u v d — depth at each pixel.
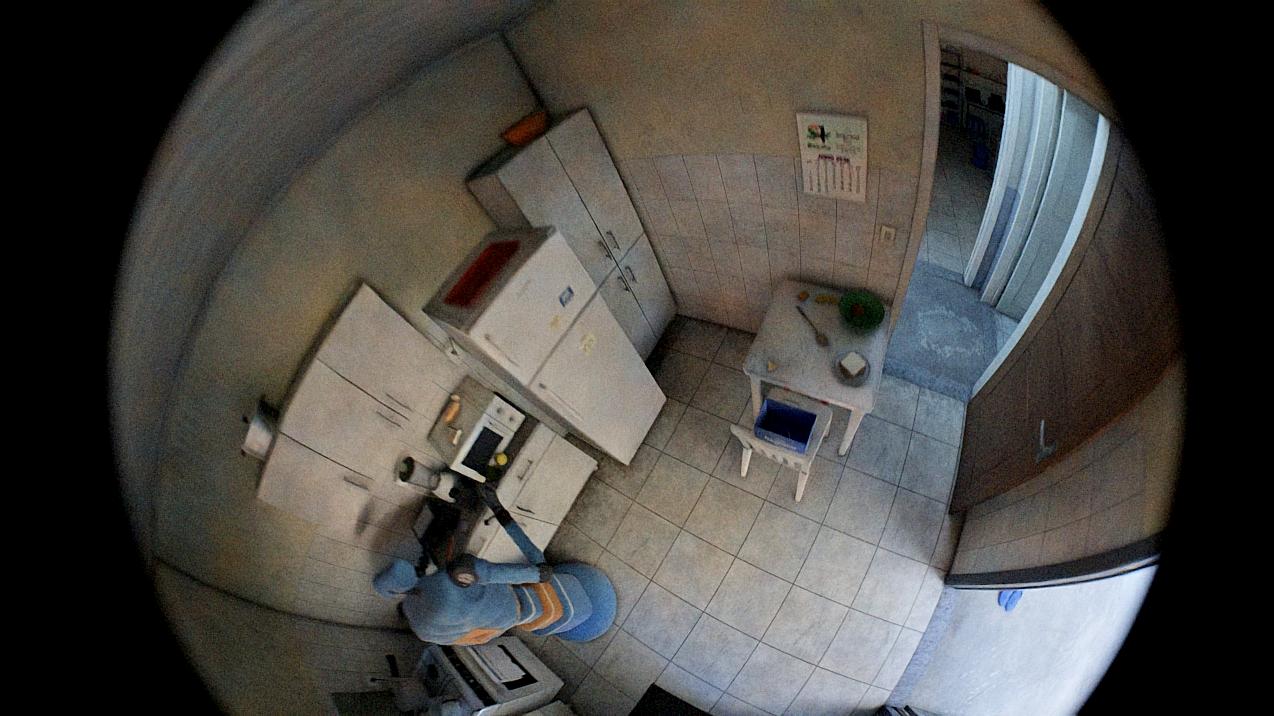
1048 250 1.047
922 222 1.045
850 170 1.087
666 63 1.067
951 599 1.117
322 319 1.037
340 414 1.003
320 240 0.916
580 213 1.710
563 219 1.635
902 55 0.538
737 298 2.346
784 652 1.395
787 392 1.797
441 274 1.510
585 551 2.148
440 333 1.611
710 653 1.535
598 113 1.487
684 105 1.242
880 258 1.367
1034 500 0.698
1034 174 0.823
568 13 0.930
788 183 1.348
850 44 0.625
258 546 0.757
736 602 1.665
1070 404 0.516
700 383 2.540
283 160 0.490
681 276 2.483
